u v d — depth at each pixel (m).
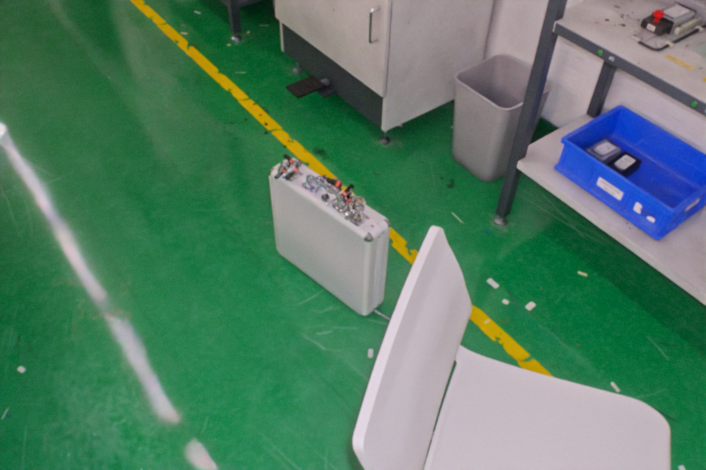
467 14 2.314
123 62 2.919
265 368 1.833
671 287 2.060
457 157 2.446
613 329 1.944
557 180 1.958
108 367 1.825
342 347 1.886
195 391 1.778
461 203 2.313
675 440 1.696
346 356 1.865
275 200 1.929
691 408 1.762
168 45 3.024
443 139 2.565
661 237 1.782
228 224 2.222
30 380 1.790
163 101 2.713
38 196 2.304
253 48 3.014
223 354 1.862
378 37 2.160
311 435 1.695
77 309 1.963
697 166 1.901
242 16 3.224
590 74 2.180
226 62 2.928
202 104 2.702
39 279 2.041
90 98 2.723
